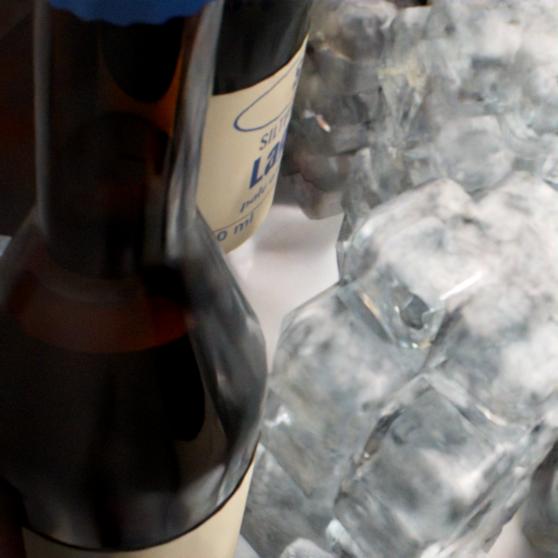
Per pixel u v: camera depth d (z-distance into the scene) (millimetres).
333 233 408
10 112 341
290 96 323
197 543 253
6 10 314
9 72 331
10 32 325
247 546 353
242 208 344
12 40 327
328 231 408
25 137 357
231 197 335
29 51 336
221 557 278
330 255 404
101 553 238
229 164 321
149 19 143
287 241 402
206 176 321
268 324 387
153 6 142
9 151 351
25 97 346
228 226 346
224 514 254
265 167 338
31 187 374
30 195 376
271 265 396
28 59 337
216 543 264
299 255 401
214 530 255
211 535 256
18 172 362
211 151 313
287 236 403
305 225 406
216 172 321
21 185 367
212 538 259
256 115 311
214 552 268
